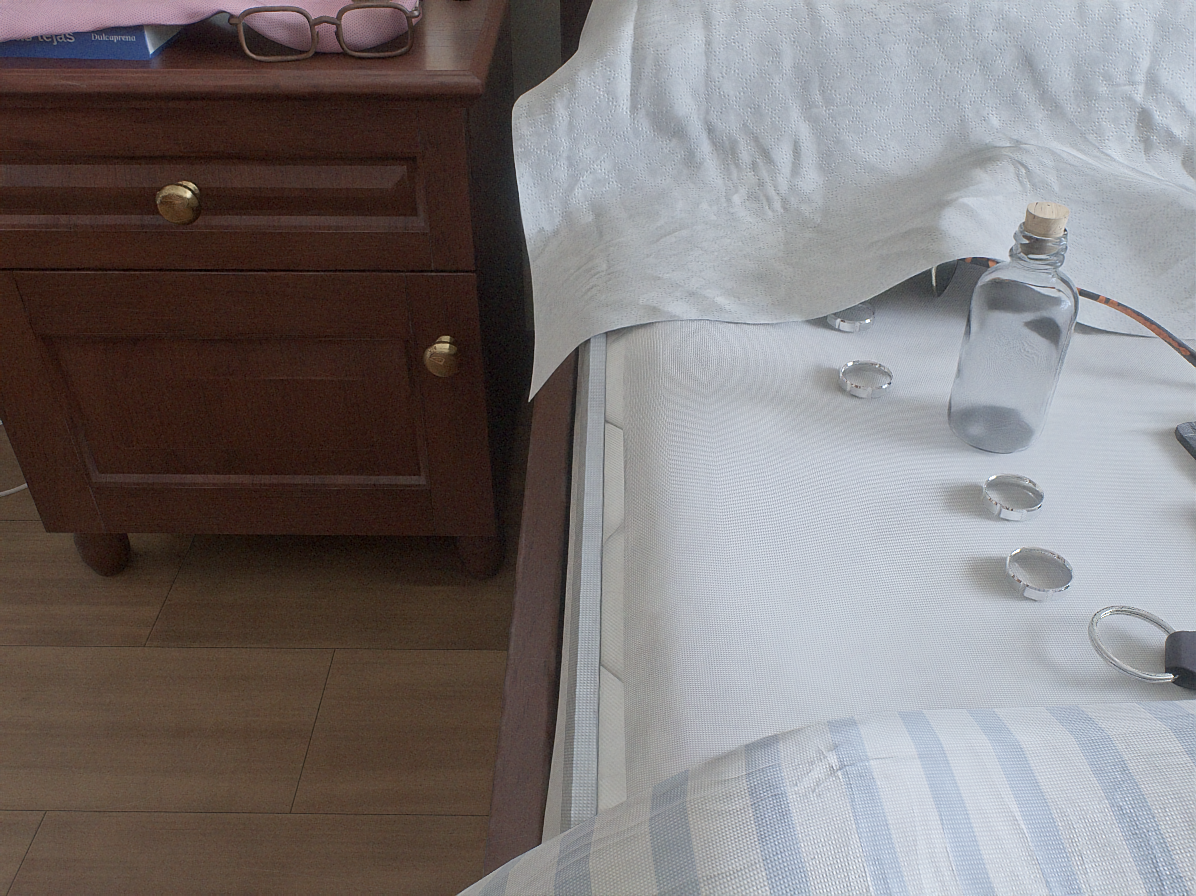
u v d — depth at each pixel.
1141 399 0.496
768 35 0.637
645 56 0.637
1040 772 0.251
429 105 0.836
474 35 0.887
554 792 0.385
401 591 1.174
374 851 0.930
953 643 0.380
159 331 0.967
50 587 1.181
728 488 0.437
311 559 1.214
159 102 0.837
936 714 0.260
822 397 0.495
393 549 1.227
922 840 0.227
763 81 0.641
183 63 0.835
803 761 0.232
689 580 0.397
